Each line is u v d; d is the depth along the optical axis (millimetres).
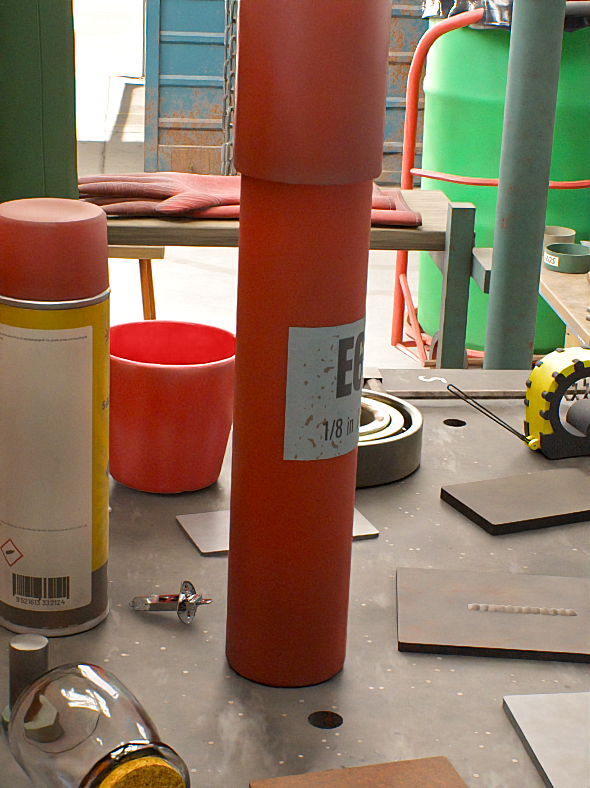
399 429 1194
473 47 3943
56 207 900
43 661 833
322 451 853
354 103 796
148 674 903
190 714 865
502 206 1570
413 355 4057
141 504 1124
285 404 843
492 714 878
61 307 877
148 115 6126
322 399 844
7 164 1488
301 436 848
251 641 892
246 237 833
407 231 1696
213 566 1036
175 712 866
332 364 839
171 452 1119
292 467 853
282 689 893
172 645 935
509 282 1584
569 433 1233
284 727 856
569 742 843
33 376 888
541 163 1550
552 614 978
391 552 1067
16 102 1473
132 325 1180
